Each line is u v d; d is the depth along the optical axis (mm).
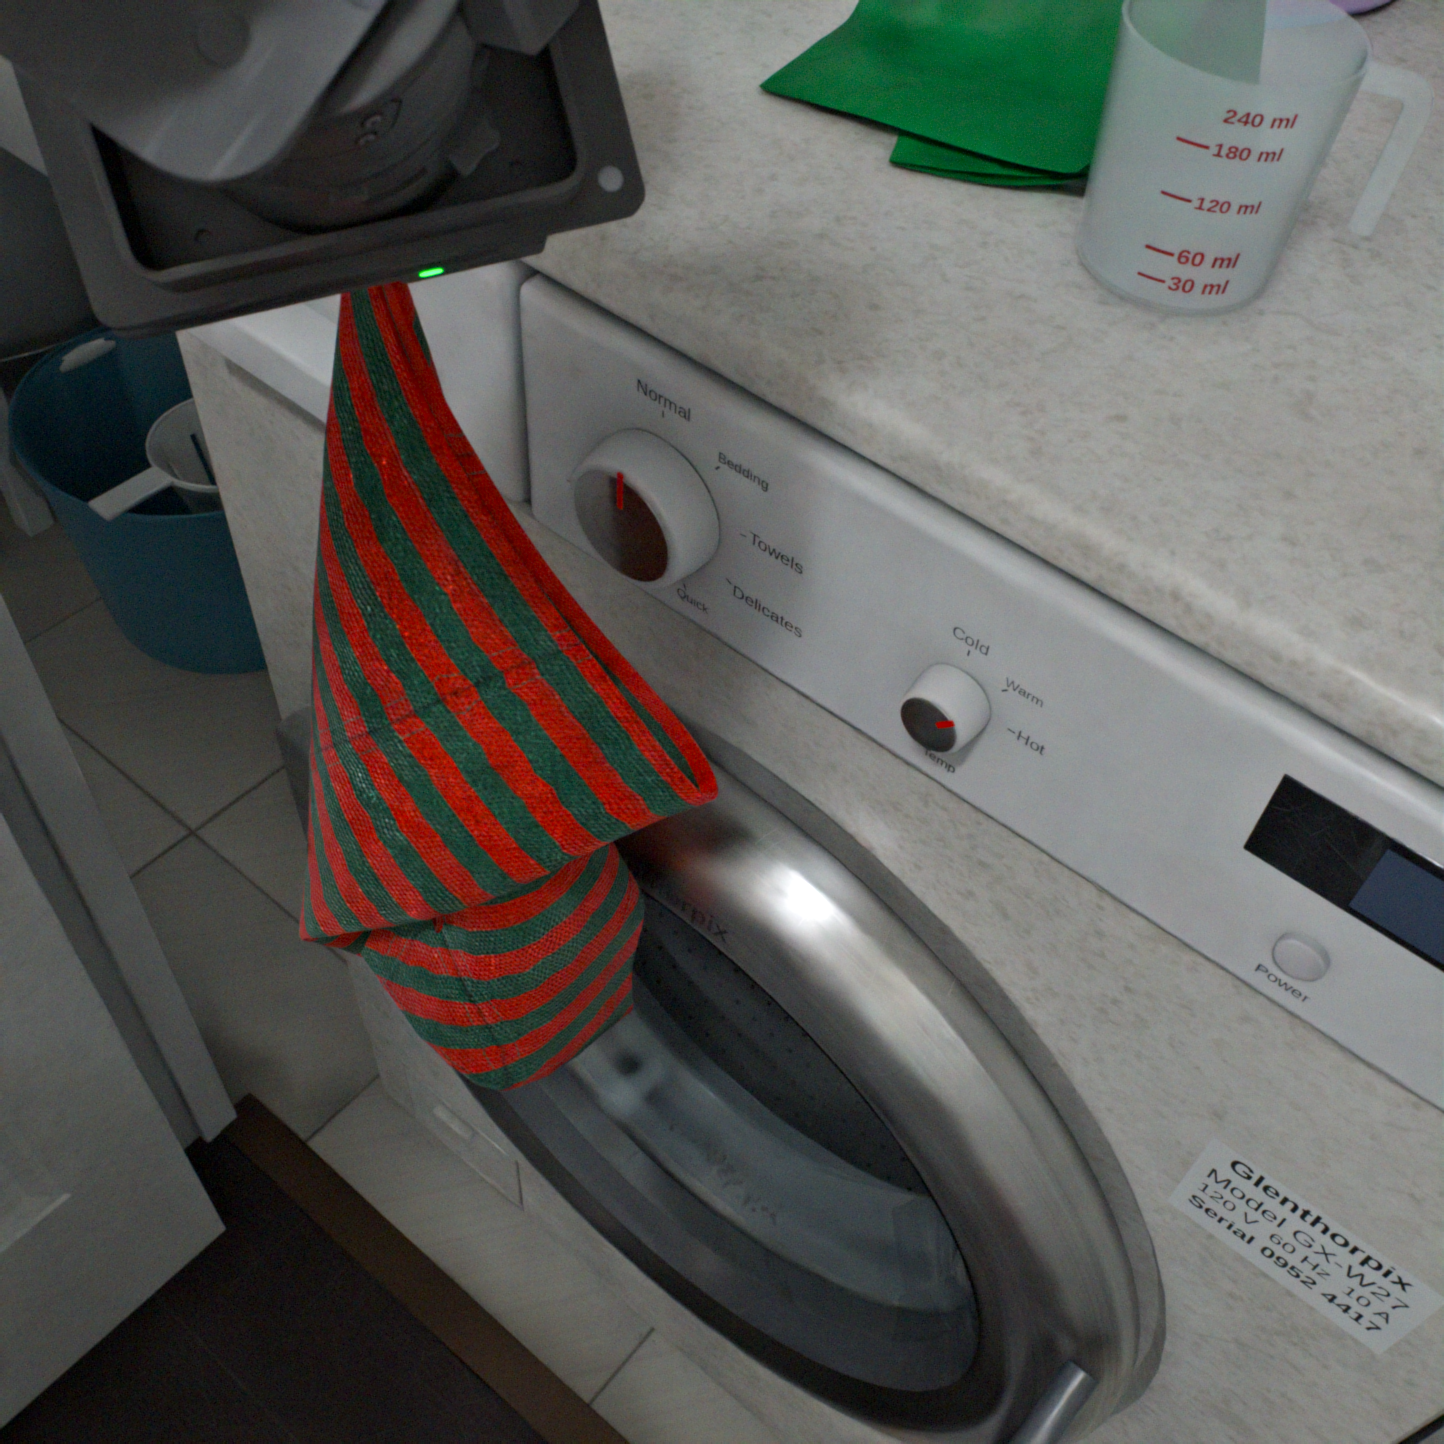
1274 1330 588
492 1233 1250
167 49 180
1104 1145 604
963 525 436
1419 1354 535
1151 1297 653
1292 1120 502
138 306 279
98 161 258
